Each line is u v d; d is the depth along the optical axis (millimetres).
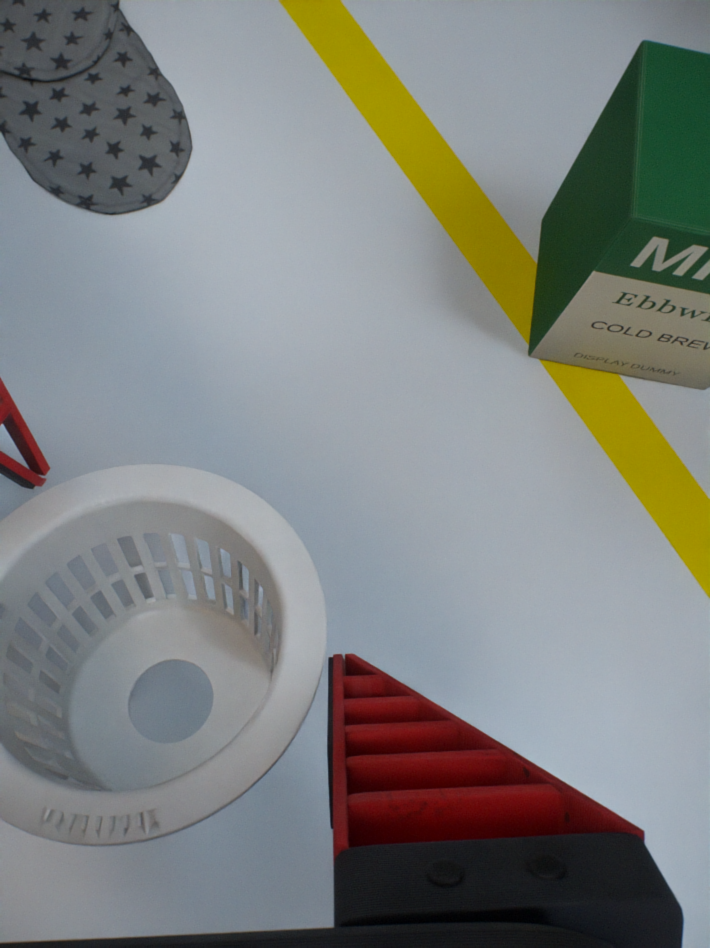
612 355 292
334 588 275
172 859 248
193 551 192
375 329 302
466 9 346
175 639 211
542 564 284
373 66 333
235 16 333
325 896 249
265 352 295
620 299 254
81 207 303
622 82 242
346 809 108
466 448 293
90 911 241
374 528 282
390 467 288
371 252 310
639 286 245
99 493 177
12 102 307
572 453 297
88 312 292
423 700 144
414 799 111
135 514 181
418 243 313
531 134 332
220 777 146
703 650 282
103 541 185
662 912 89
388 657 270
